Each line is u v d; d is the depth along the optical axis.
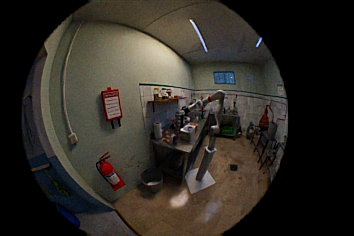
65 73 0.293
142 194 0.888
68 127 0.398
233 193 0.352
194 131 1.056
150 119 1.154
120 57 0.685
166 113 1.438
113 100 0.696
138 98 0.969
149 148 1.199
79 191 0.263
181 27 0.654
